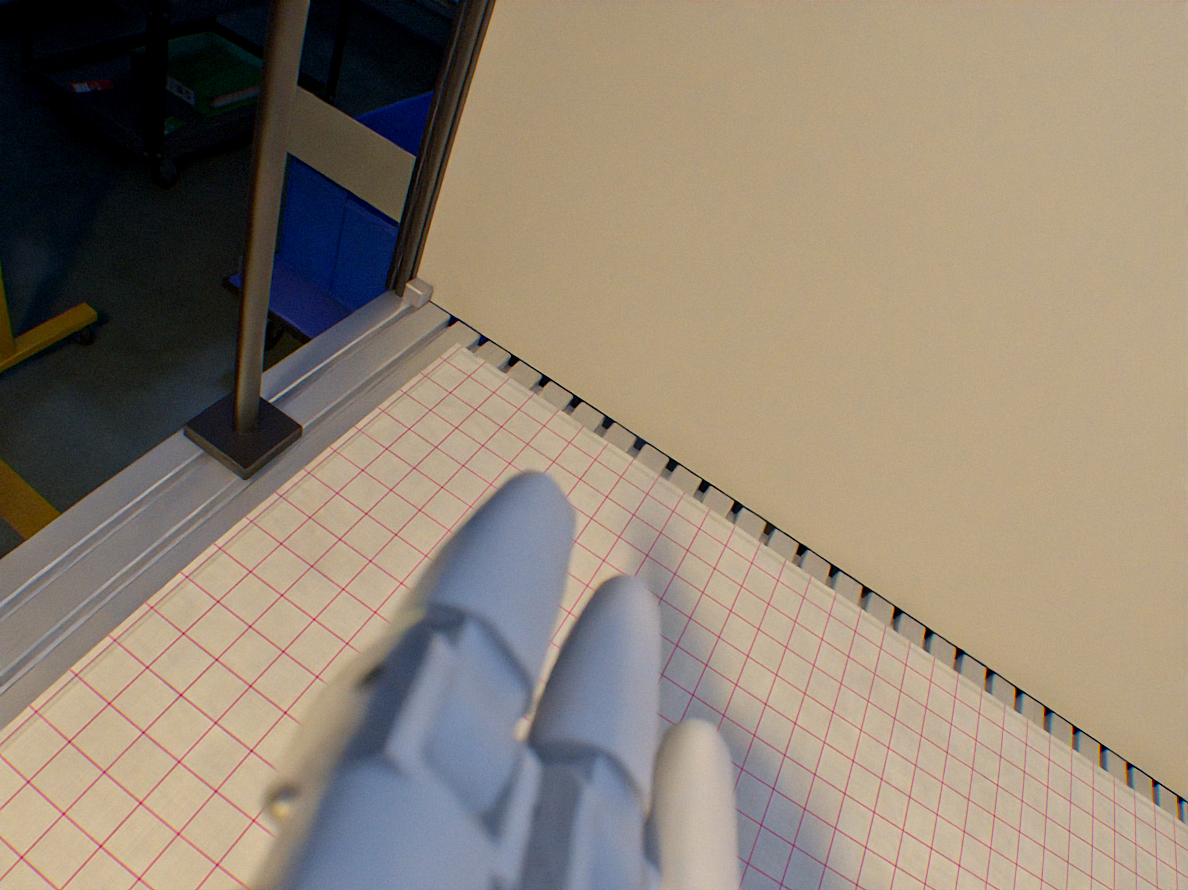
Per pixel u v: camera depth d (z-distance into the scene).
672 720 0.526
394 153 1.161
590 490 0.638
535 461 0.637
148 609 0.443
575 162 0.583
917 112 0.462
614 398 0.691
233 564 0.483
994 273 0.494
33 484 1.196
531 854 0.060
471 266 0.680
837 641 0.628
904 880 0.504
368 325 0.671
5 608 0.414
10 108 1.780
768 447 0.649
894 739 0.582
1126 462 0.519
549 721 0.076
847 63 0.464
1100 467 0.530
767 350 0.600
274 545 0.503
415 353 0.687
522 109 0.576
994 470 0.570
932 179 0.480
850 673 0.610
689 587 0.609
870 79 0.463
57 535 0.449
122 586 0.458
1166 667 0.589
